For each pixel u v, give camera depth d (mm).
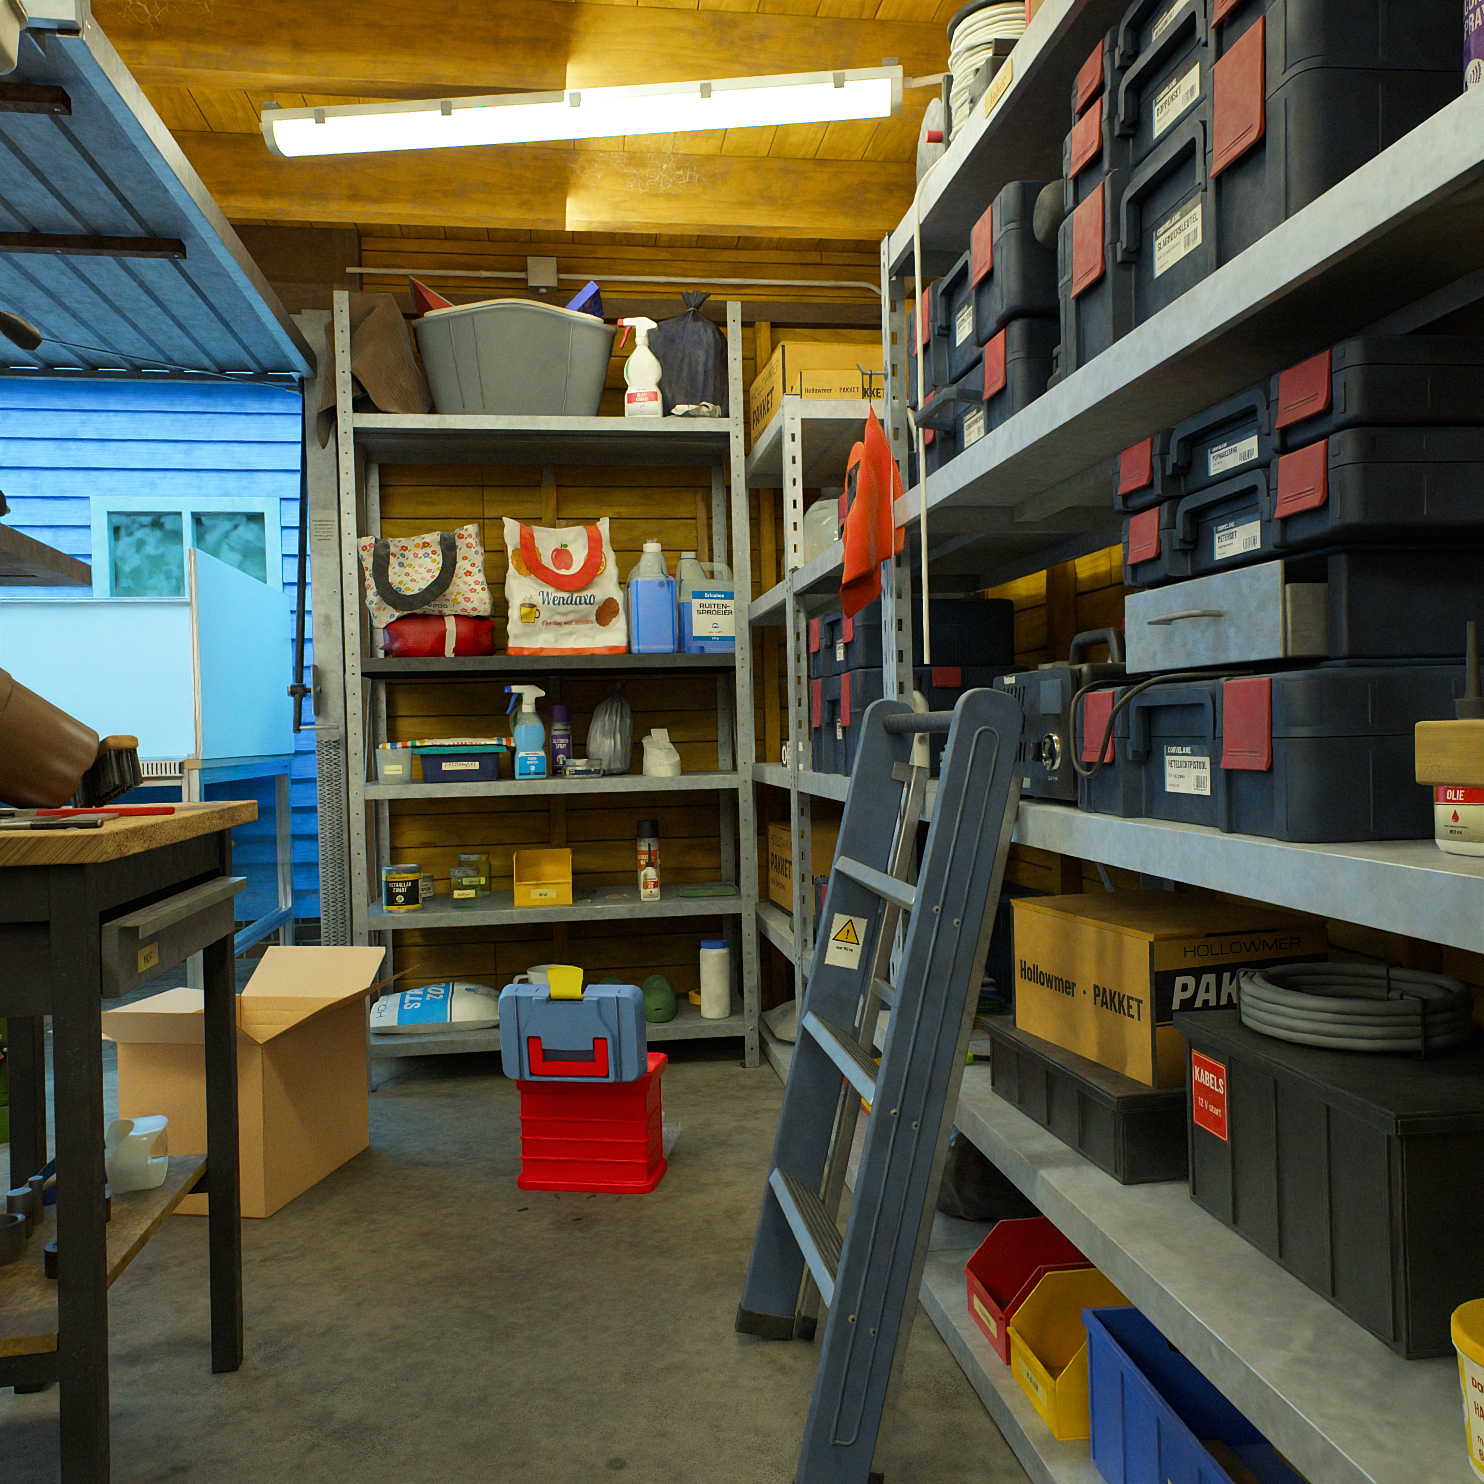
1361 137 886
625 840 3629
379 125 2408
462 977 3568
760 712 3678
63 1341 1235
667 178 3051
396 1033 3191
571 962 3609
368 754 3481
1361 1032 1101
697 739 3653
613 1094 2377
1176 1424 1170
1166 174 1107
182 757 4295
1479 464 898
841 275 3700
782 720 3688
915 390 1826
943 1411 1592
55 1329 1247
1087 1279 1594
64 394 4919
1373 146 888
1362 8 885
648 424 3163
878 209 3124
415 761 3543
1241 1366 975
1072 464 1651
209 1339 1839
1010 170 1664
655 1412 1605
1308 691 904
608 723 3348
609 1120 2375
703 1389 1658
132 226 2605
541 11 2416
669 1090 3030
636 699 3628
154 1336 1854
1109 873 2352
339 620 3423
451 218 3002
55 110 2072
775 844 3447
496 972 3581
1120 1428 1302
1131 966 1385
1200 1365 1038
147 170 2379
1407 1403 910
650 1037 3180
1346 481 894
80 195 2482
